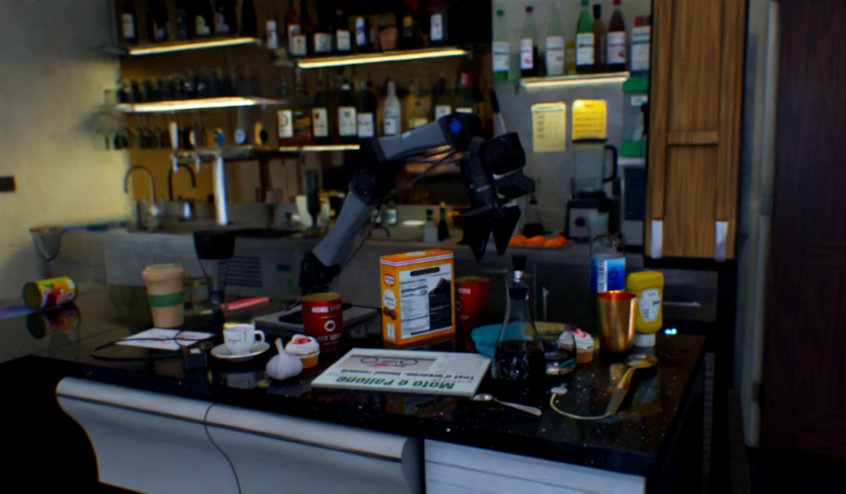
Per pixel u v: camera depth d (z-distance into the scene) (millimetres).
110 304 1972
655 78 2372
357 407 1157
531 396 1181
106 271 3814
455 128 1430
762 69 2863
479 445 1068
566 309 2717
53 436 1626
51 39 4001
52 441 1630
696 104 2323
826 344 2875
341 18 3504
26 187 3910
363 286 3104
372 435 1145
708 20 2288
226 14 3818
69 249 3907
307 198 3566
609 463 982
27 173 3911
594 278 1466
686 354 1379
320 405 1188
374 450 1129
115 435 1477
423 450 1179
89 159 4253
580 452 999
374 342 1525
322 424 1192
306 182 3552
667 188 2382
